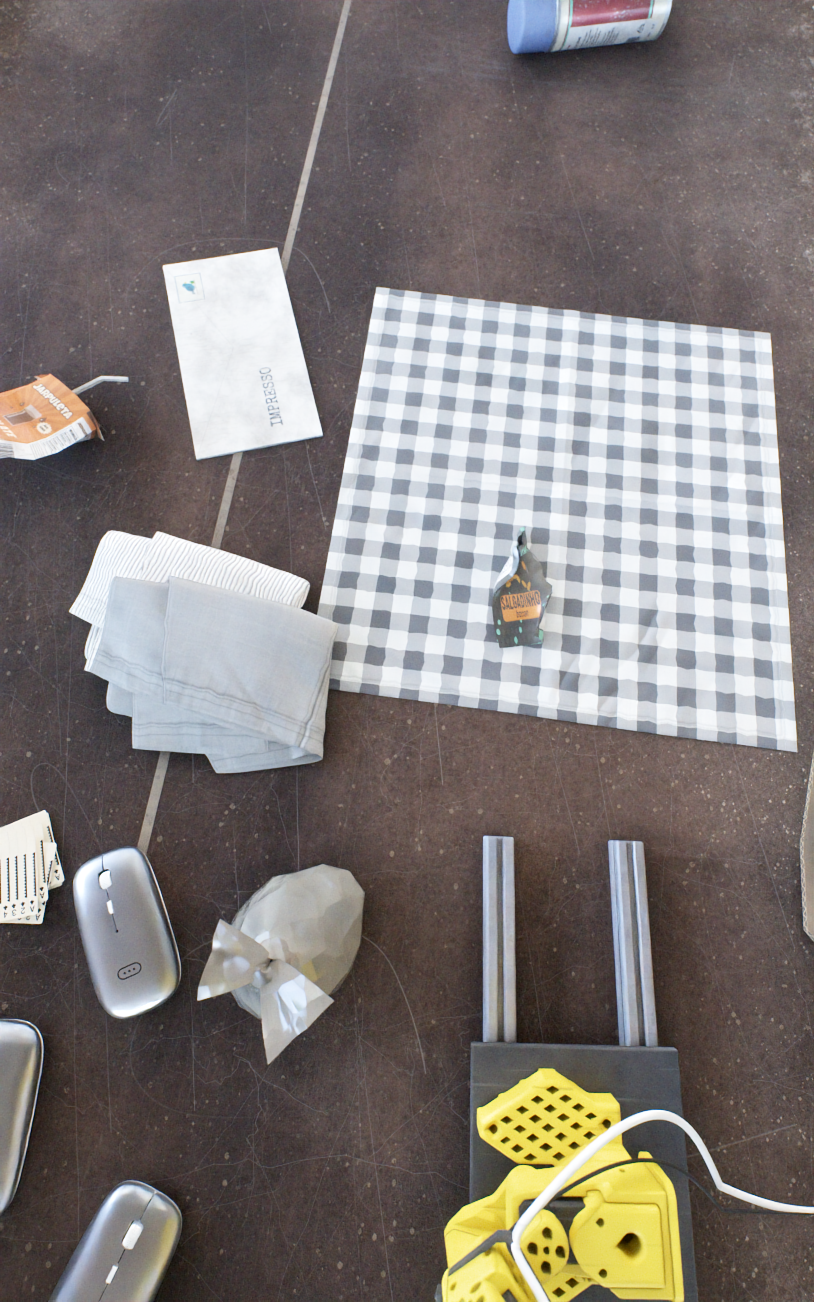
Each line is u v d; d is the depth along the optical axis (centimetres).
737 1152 40.7
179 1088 40.9
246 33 71.9
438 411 57.1
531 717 48.9
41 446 50.9
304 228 63.3
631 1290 30.8
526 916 44.6
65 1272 36.7
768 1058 42.4
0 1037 40.0
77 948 43.1
